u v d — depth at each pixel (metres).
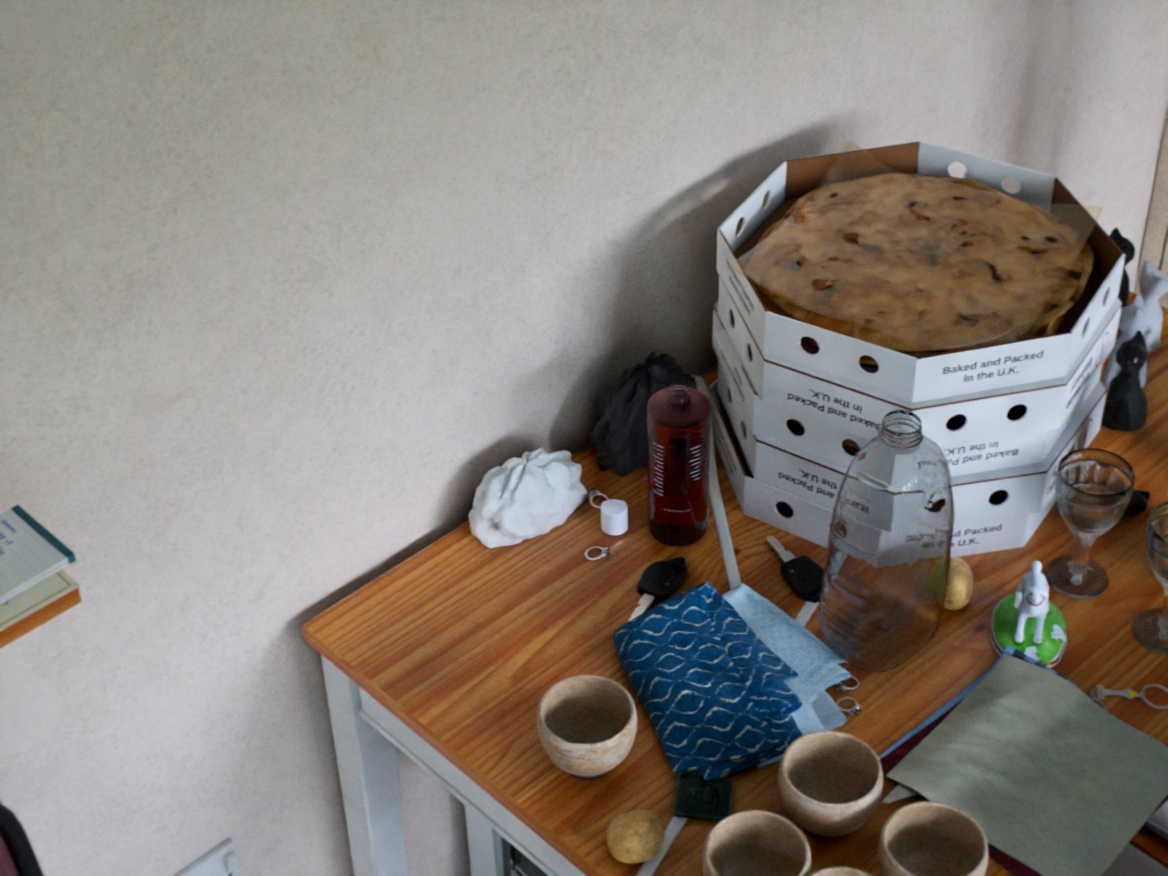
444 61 1.685
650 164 1.961
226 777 1.908
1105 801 1.637
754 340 1.849
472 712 1.751
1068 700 1.720
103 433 1.592
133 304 1.554
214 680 1.830
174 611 1.749
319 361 1.740
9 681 1.640
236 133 1.552
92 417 1.576
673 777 1.680
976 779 1.654
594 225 1.939
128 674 1.742
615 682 1.686
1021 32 2.379
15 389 1.506
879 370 1.761
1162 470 1.999
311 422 1.768
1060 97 2.526
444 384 1.881
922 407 1.756
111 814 1.809
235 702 1.867
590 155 1.886
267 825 1.991
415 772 2.144
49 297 1.490
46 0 1.371
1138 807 1.639
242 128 1.554
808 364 1.804
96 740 1.750
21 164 1.418
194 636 1.783
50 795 1.738
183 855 1.914
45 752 1.709
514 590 1.882
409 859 2.214
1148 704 1.727
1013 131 2.476
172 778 1.850
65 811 1.762
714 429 2.055
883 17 2.145
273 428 1.736
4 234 1.434
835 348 1.775
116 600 1.689
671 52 1.905
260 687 1.884
